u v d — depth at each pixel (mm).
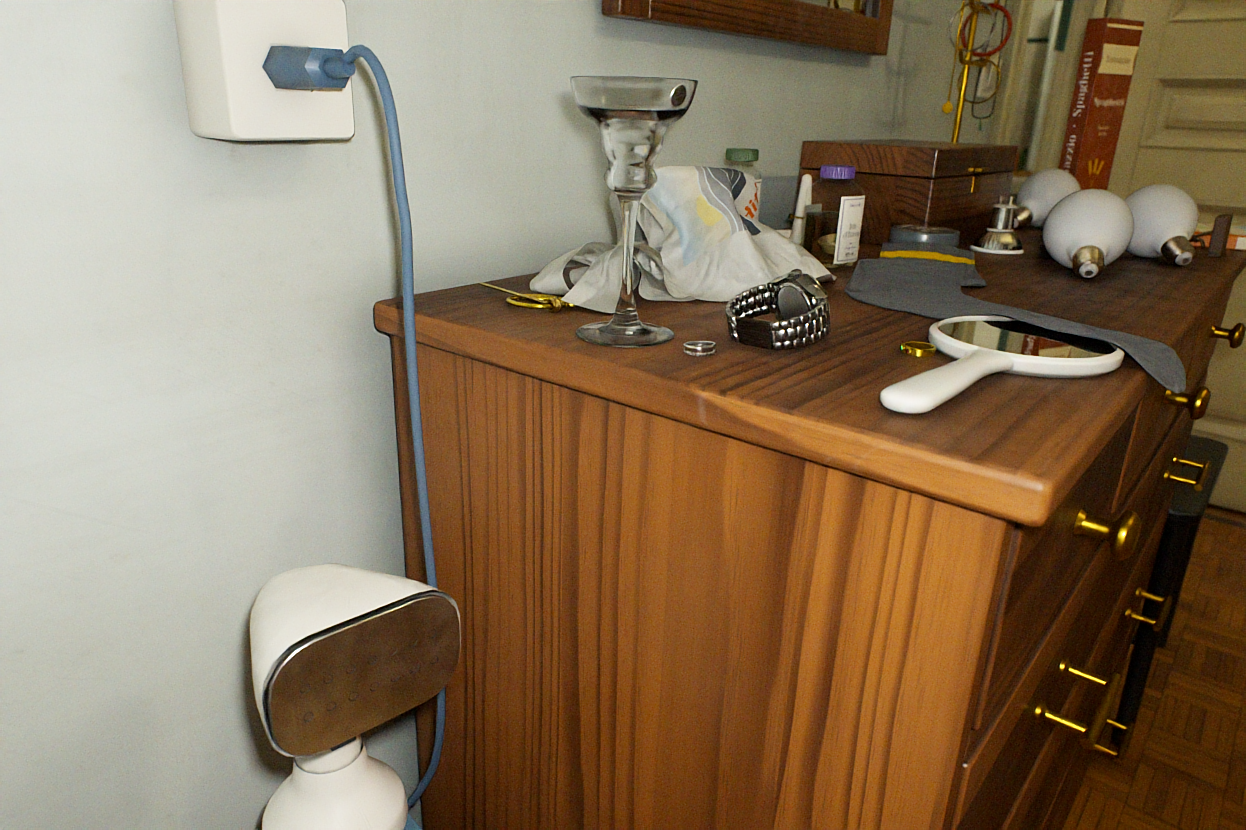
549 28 735
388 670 451
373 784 536
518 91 725
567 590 597
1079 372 493
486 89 698
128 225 514
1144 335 602
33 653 532
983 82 1570
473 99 691
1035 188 1135
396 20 620
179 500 581
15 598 516
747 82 989
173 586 593
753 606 492
